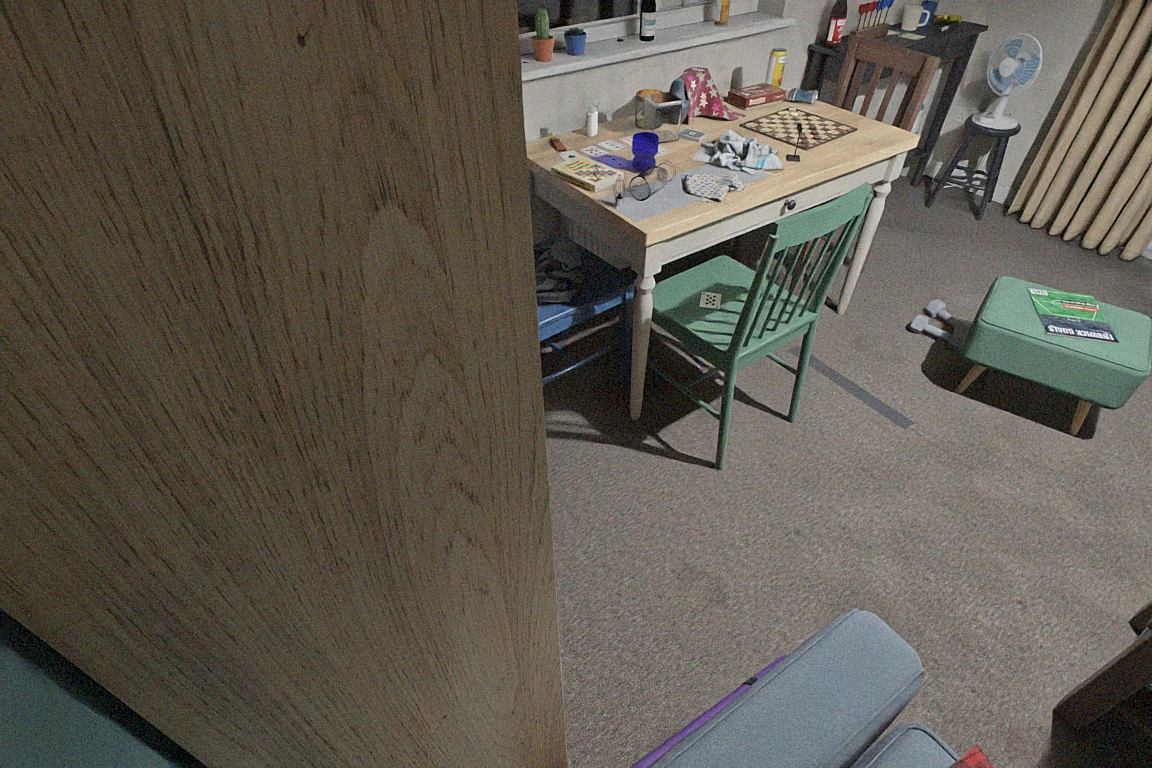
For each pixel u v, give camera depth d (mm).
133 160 214
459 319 334
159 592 323
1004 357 2109
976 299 2786
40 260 215
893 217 3362
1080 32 2919
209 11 203
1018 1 3068
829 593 1733
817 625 1664
